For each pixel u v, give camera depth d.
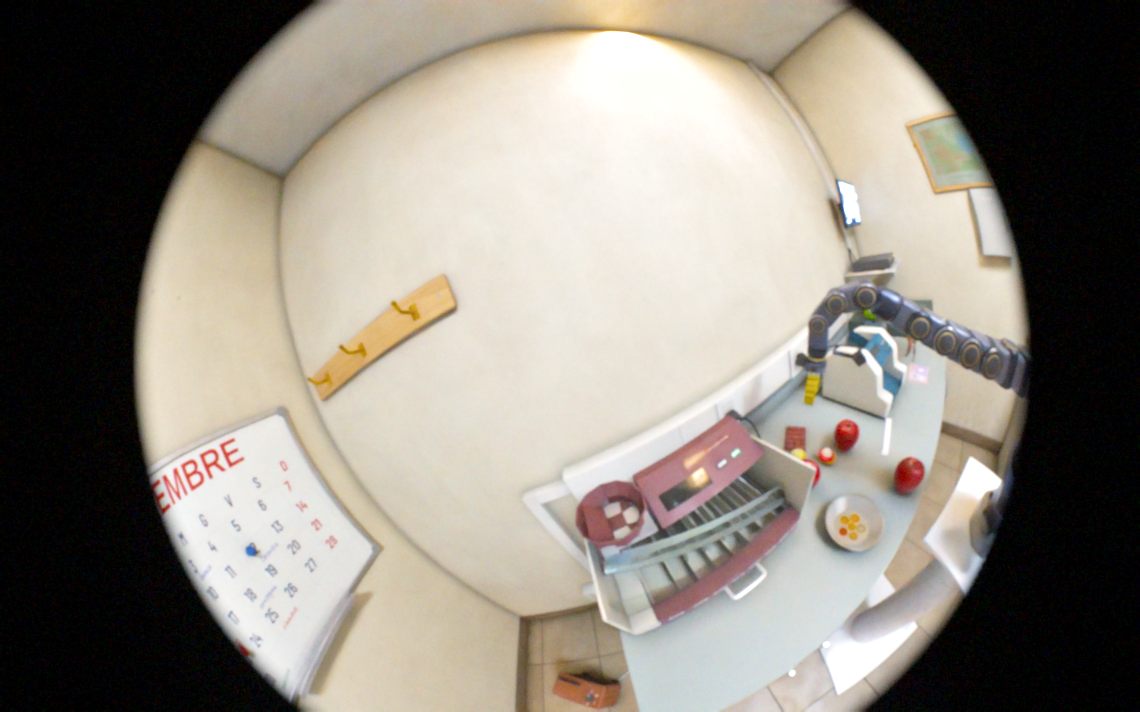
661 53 0.302
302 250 0.290
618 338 0.480
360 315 0.379
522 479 0.510
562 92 0.335
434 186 0.354
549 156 0.381
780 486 0.278
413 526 0.497
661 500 0.321
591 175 0.404
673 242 0.458
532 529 0.546
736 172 0.440
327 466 0.351
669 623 0.200
